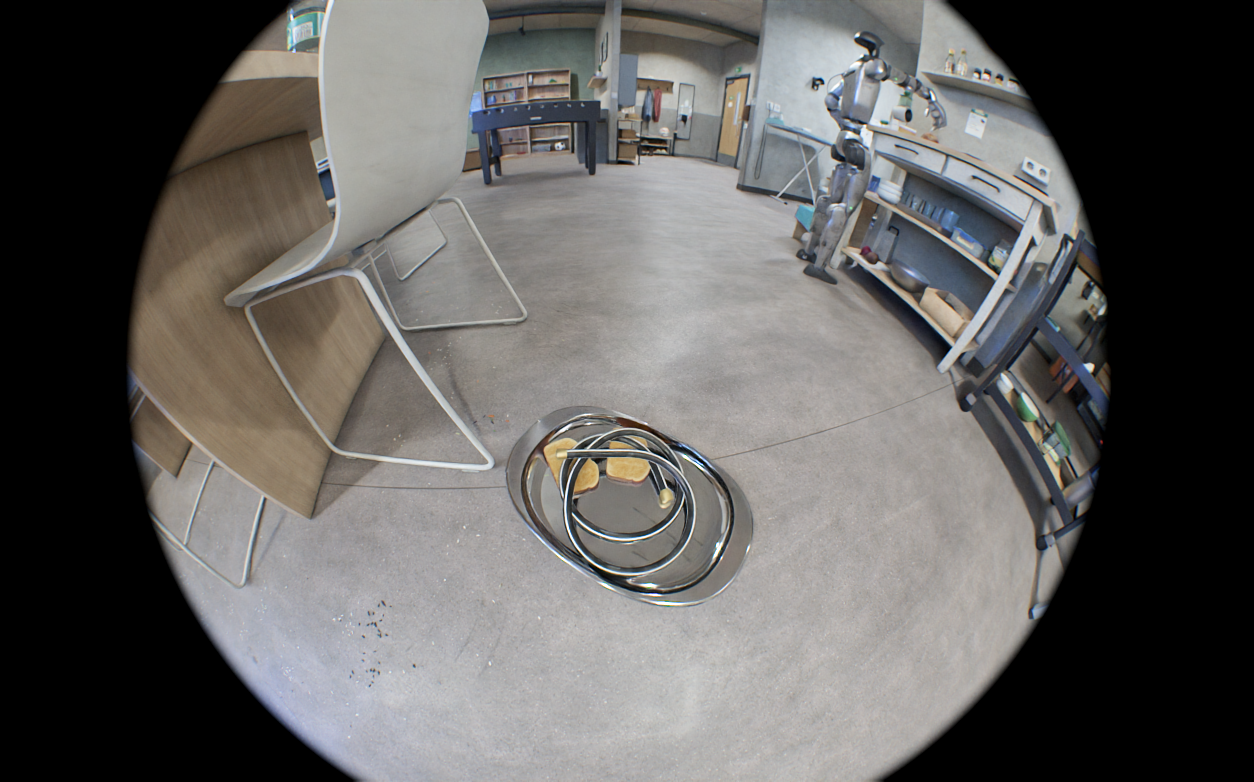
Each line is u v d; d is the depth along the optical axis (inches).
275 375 13.97
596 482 20.71
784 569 16.06
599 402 26.83
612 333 33.98
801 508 19.36
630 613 14.58
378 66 5.38
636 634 13.56
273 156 9.69
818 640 11.77
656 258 49.49
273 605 8.20
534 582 15.70
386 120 7.66
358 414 23.75
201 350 6.57
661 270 46.13
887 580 13.63
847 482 20.57
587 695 10.47
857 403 27.18
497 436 23.69
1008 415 17.29
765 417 25.95
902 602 11.86
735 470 22.12
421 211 18.23
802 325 37.37
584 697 10.36
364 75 5.13
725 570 15.70
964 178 18.89
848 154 32.52
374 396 25.63
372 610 11.78
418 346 31.54
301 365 17.25
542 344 32.26
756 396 27.81
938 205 32.88
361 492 18.14
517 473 20.41
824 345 34.40
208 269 6.51
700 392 28.03
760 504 19.90
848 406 26.88
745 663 11.59
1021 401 15.78
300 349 17.17
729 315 37.78
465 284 42.18
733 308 39.10
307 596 10.38
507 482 19.87
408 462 20.42
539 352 31.32
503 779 5.05
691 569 16.58
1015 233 17.41
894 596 12.47
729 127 189.67
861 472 21.12
